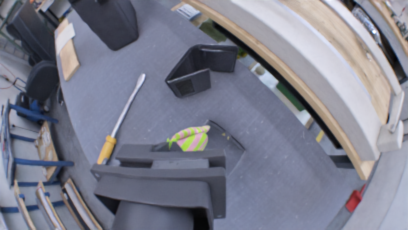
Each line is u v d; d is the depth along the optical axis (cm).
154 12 53.8
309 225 29.4
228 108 41.4
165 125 41.4
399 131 12.0
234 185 36.0
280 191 34.3
